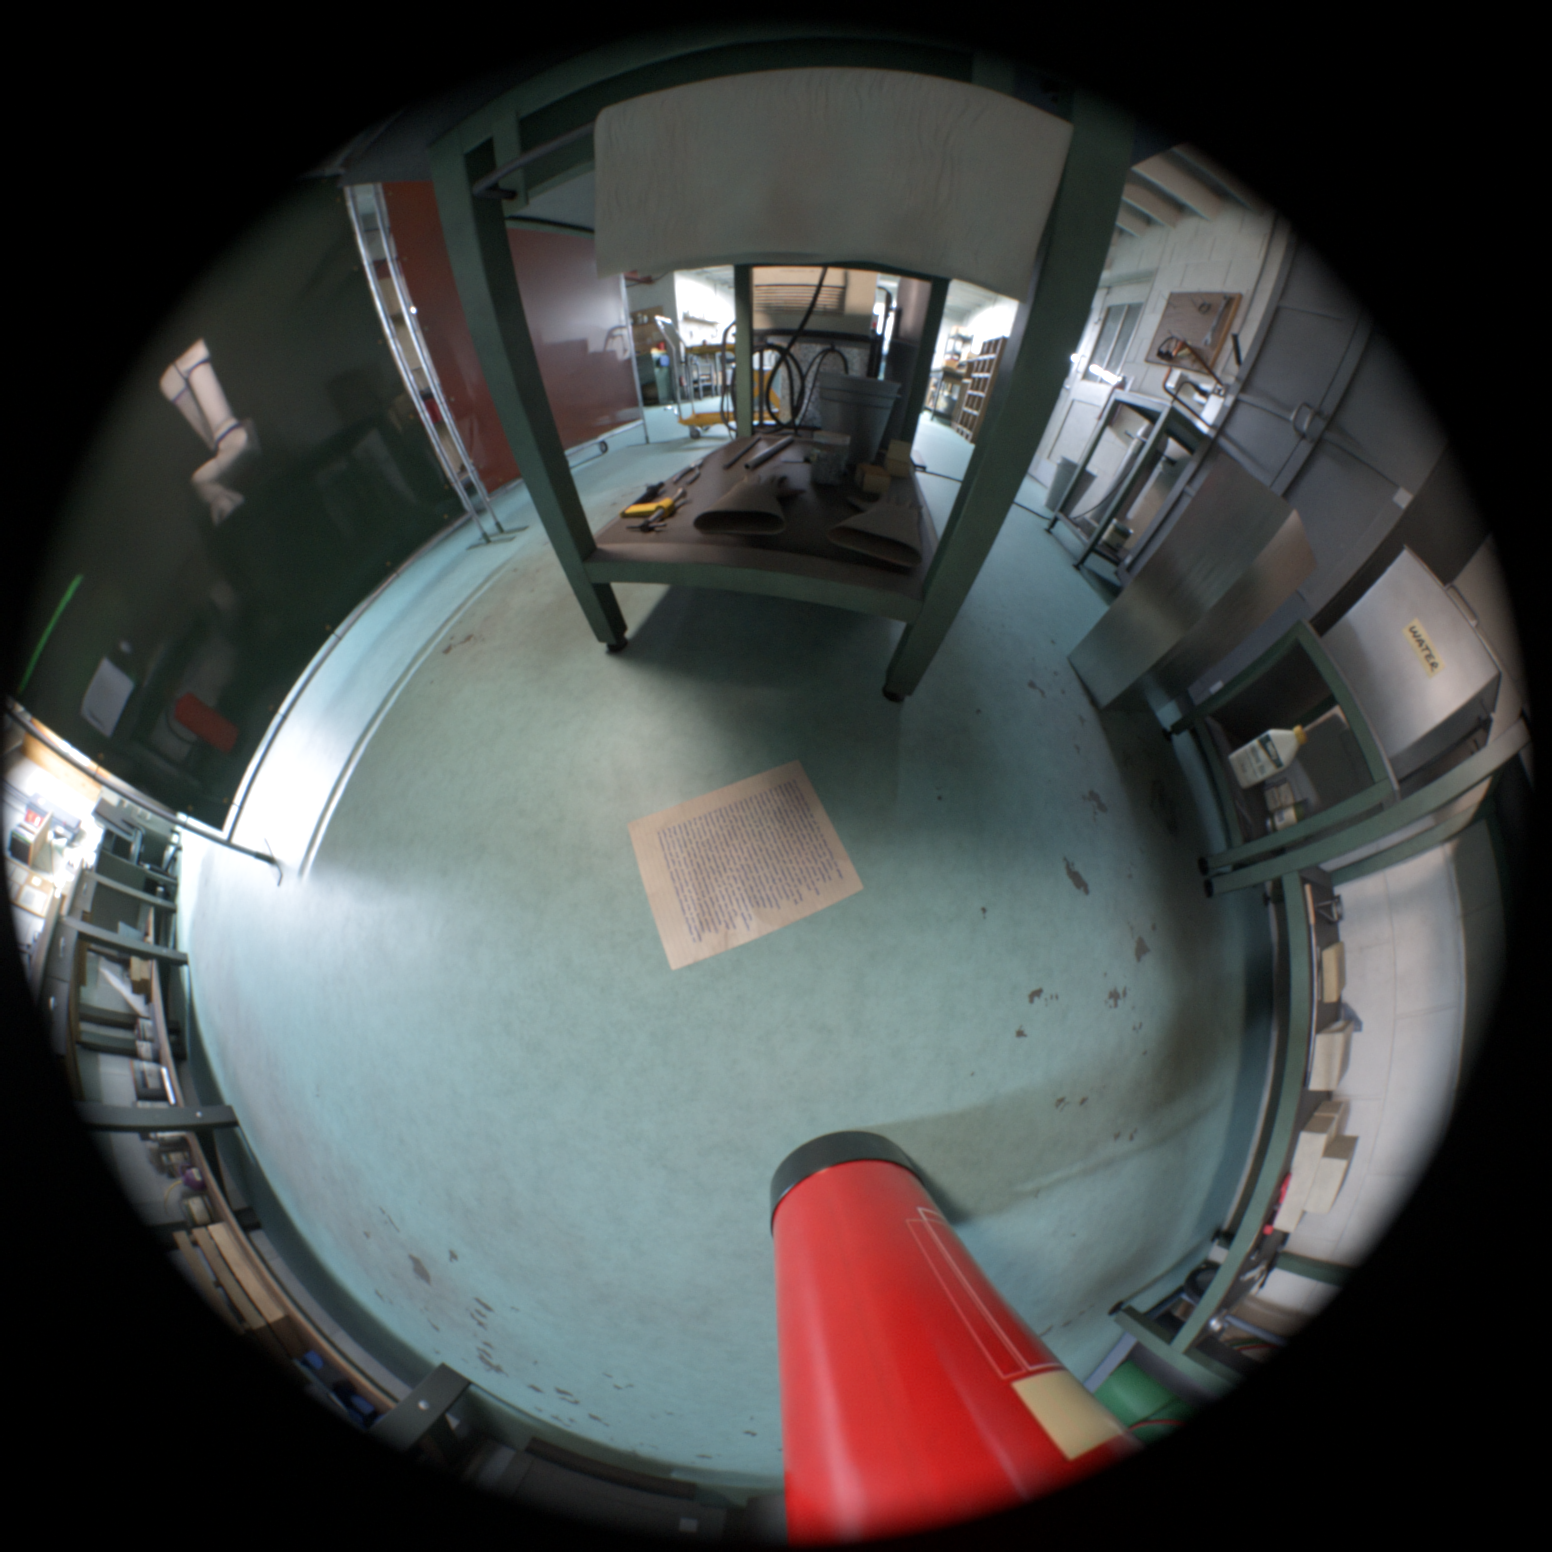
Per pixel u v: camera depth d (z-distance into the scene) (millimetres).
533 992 347
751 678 575
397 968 328
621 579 439
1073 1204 163
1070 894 408
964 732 535
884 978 372
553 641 632
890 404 537
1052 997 342
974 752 518
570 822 456
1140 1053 271
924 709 554
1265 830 308
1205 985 292
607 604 513
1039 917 396
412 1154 179
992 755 516
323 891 357
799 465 639
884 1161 219
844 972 377
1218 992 275
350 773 485
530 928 385
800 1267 105
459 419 527
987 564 833
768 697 557
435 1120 227
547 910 398
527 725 533
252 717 278
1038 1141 242
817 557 407
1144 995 316
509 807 463
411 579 919
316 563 346
